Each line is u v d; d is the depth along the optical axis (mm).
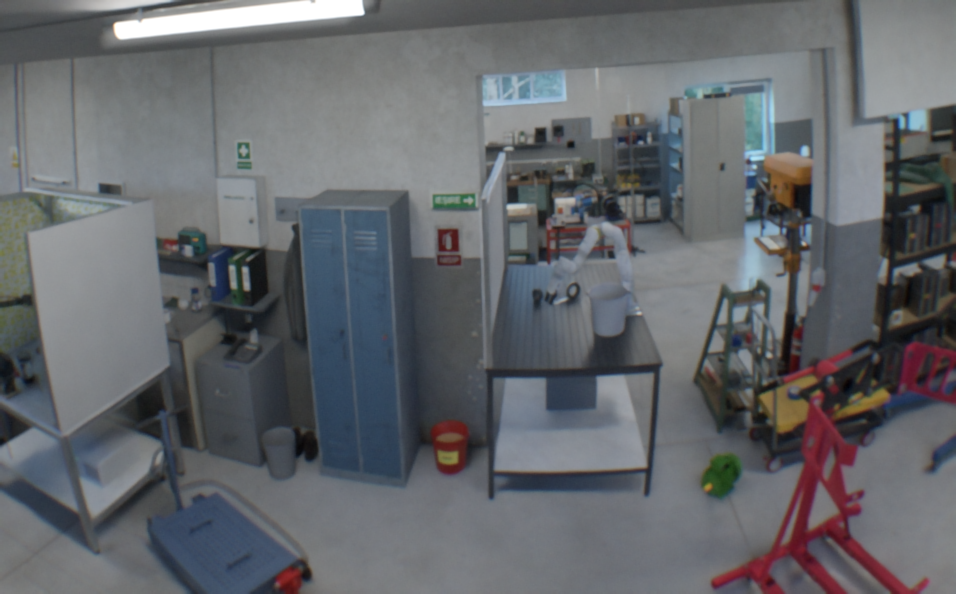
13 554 1850
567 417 3323
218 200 3821
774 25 3117
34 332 3115
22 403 2312
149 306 3022
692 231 7262
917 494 1629
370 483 3087
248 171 3936
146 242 3083
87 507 2164
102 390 2501
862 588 1274
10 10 1793
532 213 6062
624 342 2997
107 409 2520
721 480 2426
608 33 3385
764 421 2768
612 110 9149
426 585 2191
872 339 2953
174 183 4095
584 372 2788
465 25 3572
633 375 4102
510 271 4531
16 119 4584
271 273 3856
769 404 2695
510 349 3121
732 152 7171
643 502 2586
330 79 3813
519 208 6344
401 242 3369
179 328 3476
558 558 2281
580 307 3616
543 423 3295
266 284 3824
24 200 3234
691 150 7327
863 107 2796
